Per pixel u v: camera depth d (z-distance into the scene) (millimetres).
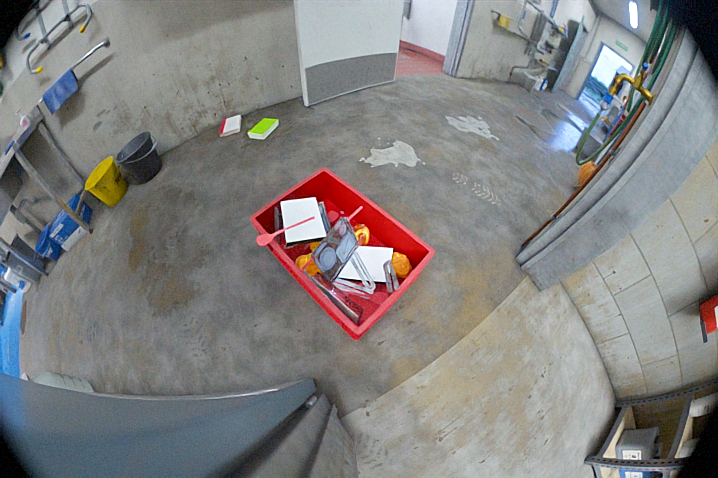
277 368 633
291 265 640
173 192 1013
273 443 194
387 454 495
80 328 566
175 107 1040
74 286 674
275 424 223
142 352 593
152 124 1011
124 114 809
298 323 711
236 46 955
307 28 928
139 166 947
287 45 1122
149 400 277
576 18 1243
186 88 989
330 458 269
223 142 1225
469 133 1321
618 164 301
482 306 741
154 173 1080
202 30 741
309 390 499
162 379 557
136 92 769
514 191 1055
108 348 563
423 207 964
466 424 530
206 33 772
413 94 1593
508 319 711
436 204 976
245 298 746
